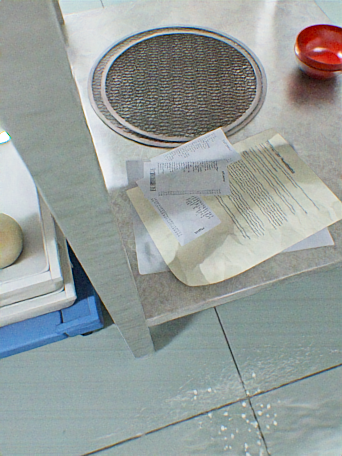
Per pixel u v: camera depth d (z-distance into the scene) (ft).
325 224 1.892
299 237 1.858
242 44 2.606
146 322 1.688
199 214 1.931
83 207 0.790
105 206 0.811
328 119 2.254
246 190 2.003
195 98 2.337
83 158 0.667
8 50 0.467
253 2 2.871
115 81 2.429
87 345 2.375
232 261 1.800
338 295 2.508
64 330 1.891
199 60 2.535
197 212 1.938
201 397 2.214
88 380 2.272
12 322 1.906
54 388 2.253
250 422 2.144
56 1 2.635
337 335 2.378
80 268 2.102
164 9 2.845
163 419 2.161
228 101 2.322
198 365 2.303
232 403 2.201
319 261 1.797
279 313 2.454
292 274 1.768
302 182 2.023
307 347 2.345
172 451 2.080
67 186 0.718
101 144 2.186
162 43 2.616
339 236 1.861
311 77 2.437
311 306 2.474
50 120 0.576
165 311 1.688
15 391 2.249
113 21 2.780
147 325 1.734
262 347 2.349
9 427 2.154
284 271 1.774
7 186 2.072
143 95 2.376
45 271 1.585
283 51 2.576
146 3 2.888
